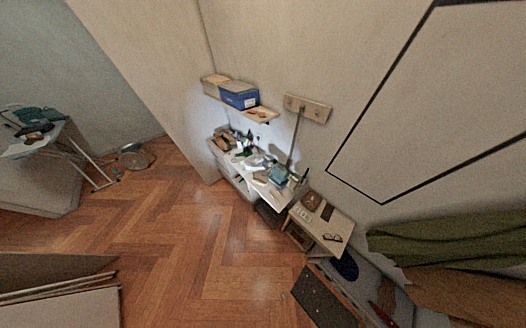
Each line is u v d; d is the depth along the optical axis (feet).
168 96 3.246
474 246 1.168
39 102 5.418
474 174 1.165
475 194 1.228
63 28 4.916
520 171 0.976
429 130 1.234
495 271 1.425
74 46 5.292
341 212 2.962
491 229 1.057
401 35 1.052
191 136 4.319
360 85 1.447
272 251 4.490
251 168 3.478
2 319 1.875
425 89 1.115
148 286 3.733
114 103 7.060
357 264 3.126
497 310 1.289
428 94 1.118
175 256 4.299
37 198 4.424
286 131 2.865
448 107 1.075
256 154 3.967
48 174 5.246
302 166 3.136
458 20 0.844
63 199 5.167
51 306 2.347
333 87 1.669
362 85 1.434
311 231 2.647
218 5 2.301
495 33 0.781
